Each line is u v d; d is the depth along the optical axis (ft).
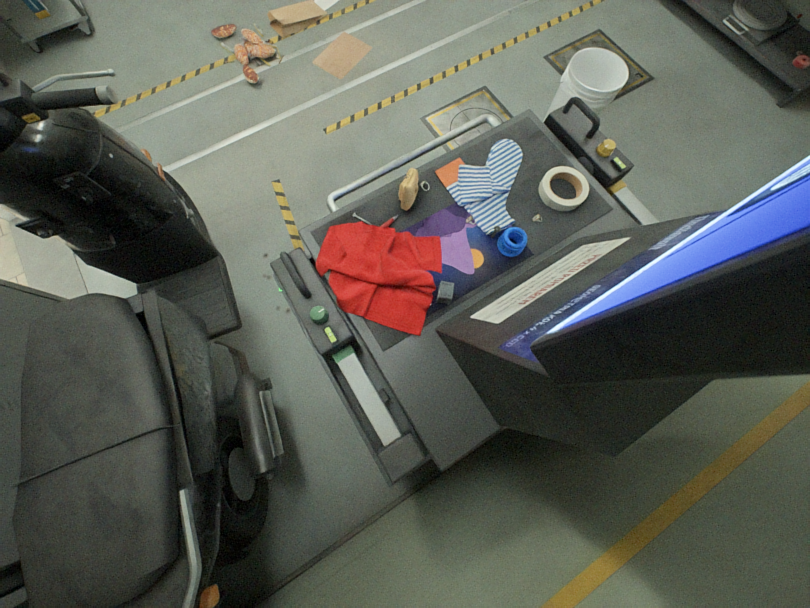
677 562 1.402
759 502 1.429
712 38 7.383
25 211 2.964
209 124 6.580
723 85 6.983
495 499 2.919
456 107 6.735
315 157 6.371
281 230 5.909
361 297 2.317
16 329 3.611
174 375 3.007
